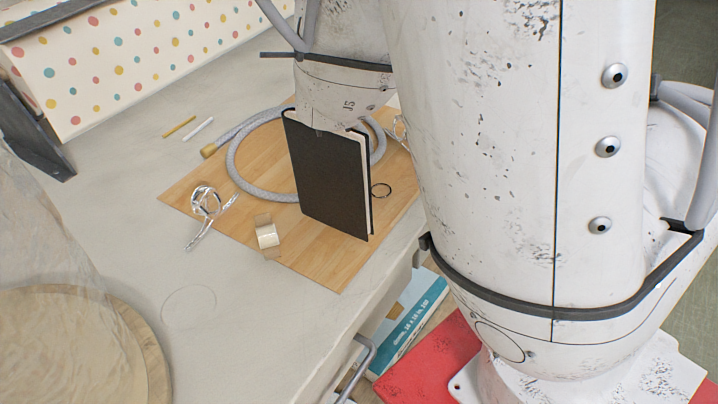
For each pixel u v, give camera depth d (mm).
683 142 206
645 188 188
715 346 1428
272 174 701
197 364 495
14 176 735
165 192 686
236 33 927
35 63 656
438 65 129
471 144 135
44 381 447
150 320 536
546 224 136
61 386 442
